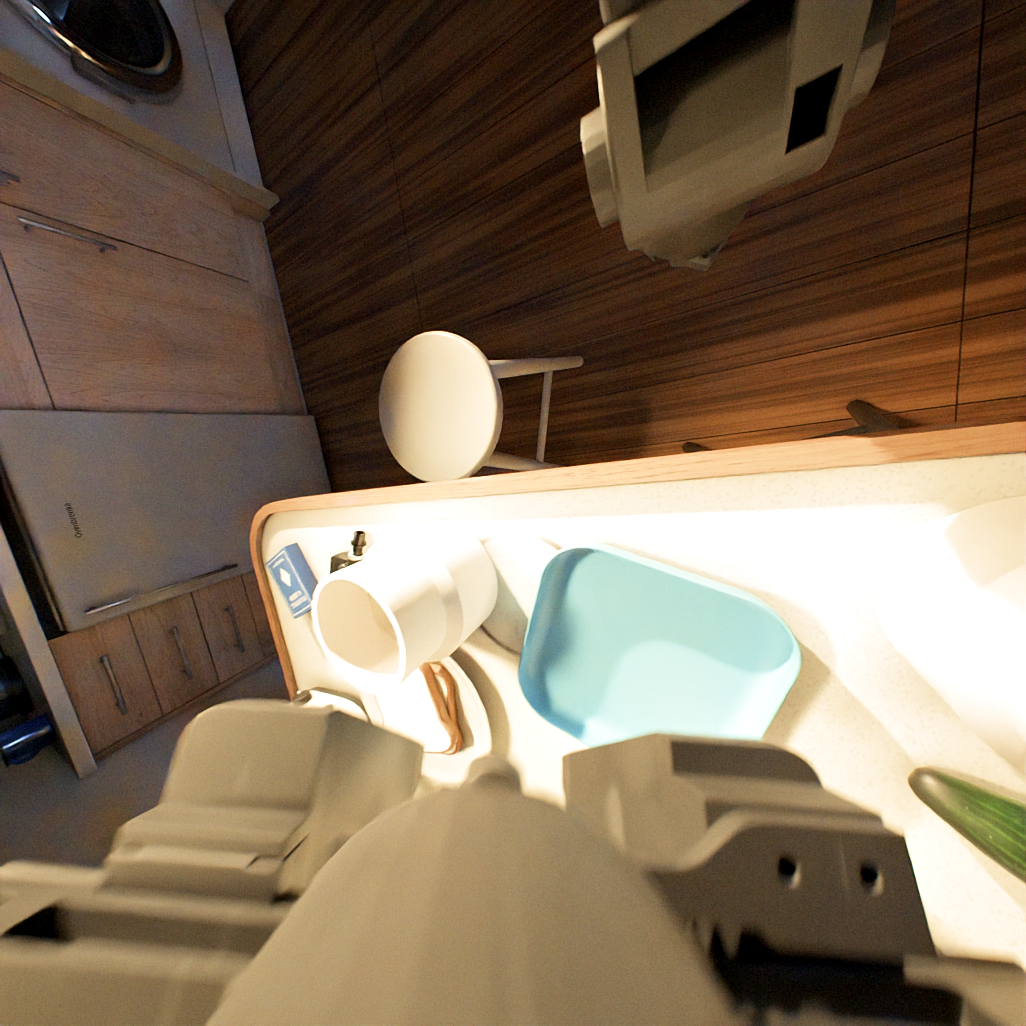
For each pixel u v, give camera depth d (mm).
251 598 1246
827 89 100
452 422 665
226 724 71
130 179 1024
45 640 823
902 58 598
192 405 1125
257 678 1193
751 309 761
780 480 216
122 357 990
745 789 63
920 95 597
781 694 220
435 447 696
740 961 51
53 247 890
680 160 112
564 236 903
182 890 56
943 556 170
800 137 122
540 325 980
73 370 909
